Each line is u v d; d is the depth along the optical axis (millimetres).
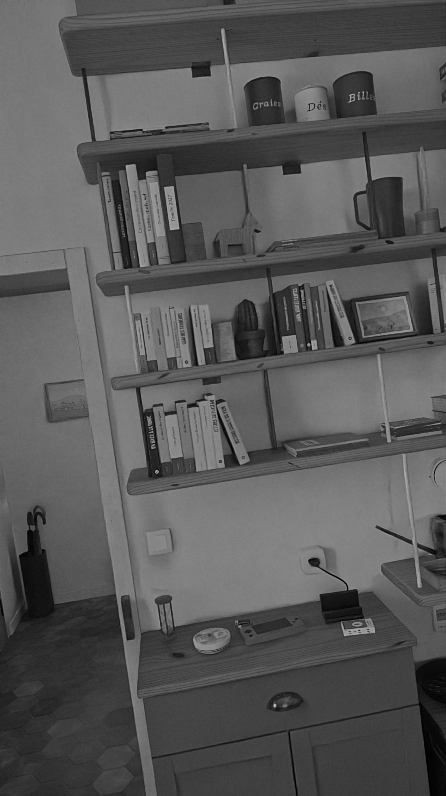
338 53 1946
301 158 1908
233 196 1949
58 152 1882
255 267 1716
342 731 1694
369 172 1750
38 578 4655
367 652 1672
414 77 1997
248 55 1881
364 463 2039
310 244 1721
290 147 1793
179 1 1652
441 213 2029
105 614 4553
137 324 1707
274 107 1771
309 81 1959
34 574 4644
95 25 1621
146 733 1976
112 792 2587
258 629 1819
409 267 2025
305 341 1756
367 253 1741
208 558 1995
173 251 1663
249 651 1737
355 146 1863
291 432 2006
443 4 1740
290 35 1796
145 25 1643
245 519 2003
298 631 1805
